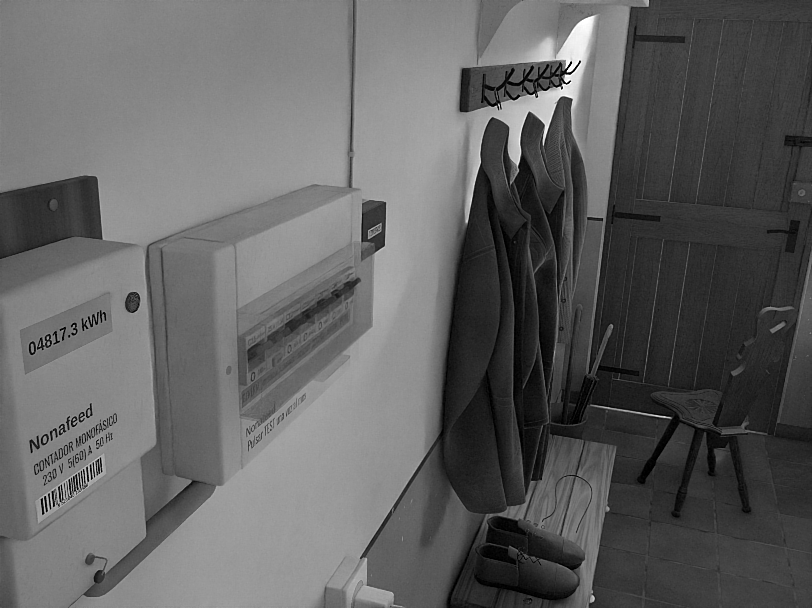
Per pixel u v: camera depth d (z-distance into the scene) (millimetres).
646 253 4015
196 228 723
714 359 4060
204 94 718
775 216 3766
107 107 597
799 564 3052
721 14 3597
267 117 834
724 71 3671
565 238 2525
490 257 1650
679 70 3729
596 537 2373
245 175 806
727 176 3795
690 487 3559
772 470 3729
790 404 3992
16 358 446
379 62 1118
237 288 690
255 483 917
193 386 691
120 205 626
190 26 684
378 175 1174
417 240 1408
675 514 3309
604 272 4094
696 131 3781
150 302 680
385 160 1194
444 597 2057
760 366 3038
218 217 767
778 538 3210
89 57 572
